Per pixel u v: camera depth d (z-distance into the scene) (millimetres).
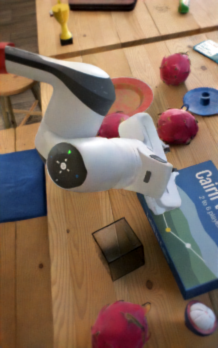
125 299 713
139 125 694
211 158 928
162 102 1092
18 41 2932
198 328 625
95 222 837
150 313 690
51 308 1023
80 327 686
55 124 589
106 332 596
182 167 918
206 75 1157
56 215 861
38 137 617
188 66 1096
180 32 1351
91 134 609
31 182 1332
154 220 765
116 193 886
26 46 2867
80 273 758
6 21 3185
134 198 870
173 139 925
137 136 697
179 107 1070
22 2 3407
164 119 919
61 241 813
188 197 794
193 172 839
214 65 1188
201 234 732
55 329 689
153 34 1354
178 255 707
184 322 673
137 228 815
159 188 614
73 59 1298
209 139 972
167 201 683
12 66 563
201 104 1056
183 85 1136
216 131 989
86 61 1281
